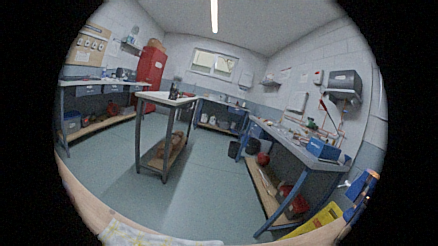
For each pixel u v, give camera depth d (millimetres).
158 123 2782
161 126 2666
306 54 1476
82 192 69
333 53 879
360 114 541
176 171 1411
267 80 2539
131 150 1427
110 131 1595
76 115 828
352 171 526
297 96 1536
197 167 1643
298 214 775
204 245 83
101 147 1137
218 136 3192
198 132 3048
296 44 1778
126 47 1751
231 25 2128
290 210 828
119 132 1706
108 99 1798
